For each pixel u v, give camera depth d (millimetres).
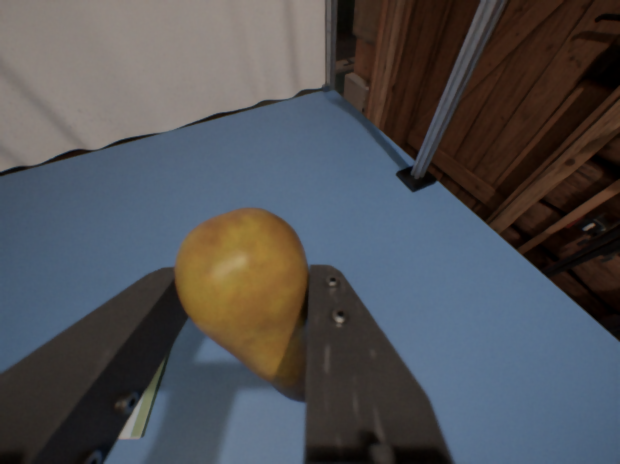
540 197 964
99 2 419
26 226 447
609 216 813
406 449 52
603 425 254
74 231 436
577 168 838
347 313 82
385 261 377
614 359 288
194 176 514
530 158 1088
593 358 290
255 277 83
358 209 442
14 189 510
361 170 506
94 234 430
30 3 398
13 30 410
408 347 304
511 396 271
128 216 453
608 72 769
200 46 539
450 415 263
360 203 451
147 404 274
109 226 440
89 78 497
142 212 458
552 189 931
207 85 606
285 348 100
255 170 518
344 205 449
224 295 80
